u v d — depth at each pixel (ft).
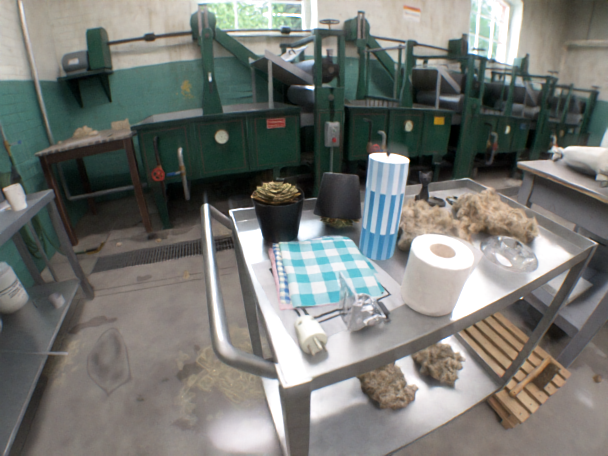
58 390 3.176
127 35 7.528
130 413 3.065
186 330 4.486
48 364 3.538
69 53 6.665
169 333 4.403
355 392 2.988
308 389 1.026
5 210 3.494
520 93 10.109
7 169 4.803
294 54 6.893
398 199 1.664
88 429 2.766
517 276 1.614
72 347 3.911
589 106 11.021
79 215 8.414
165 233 7.455
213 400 3.375
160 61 8.322
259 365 1.027
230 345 0.983
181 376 3.680
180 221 8.076
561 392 2.938
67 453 2.446
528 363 3.335
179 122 6.283
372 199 1.707
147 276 5.769
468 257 1.318
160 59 8.289
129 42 7.660
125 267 6.047
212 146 6.917
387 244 1.804
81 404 3.056
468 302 1.454
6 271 3.630
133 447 2.668
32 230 4.178
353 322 1.295
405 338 1.277
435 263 1.285
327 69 6.597
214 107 6.394
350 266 1.742
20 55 5.143
